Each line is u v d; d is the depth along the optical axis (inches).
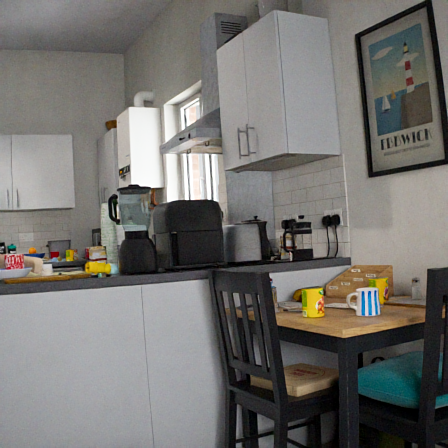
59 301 84.21
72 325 84.88
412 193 93.08
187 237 97.28
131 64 228.02
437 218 88.18
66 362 84.10
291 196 125.94
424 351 60.90
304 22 107.87
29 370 81.51
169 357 91.52
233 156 122.37
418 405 62.91
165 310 91.67
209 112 140.21
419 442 61.38
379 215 100.87
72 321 84.92
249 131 115.79
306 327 72.26
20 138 204.96
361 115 103.84
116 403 87.15
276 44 104.72
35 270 139.48
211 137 126.71
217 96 136.58
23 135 205.50
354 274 99.14
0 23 188.44
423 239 91.20
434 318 59.61
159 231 101.01
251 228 106.52
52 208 210.56
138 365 89.14
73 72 227.93
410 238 93.96
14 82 216.91
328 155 110.21
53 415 82.61
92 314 86.36
